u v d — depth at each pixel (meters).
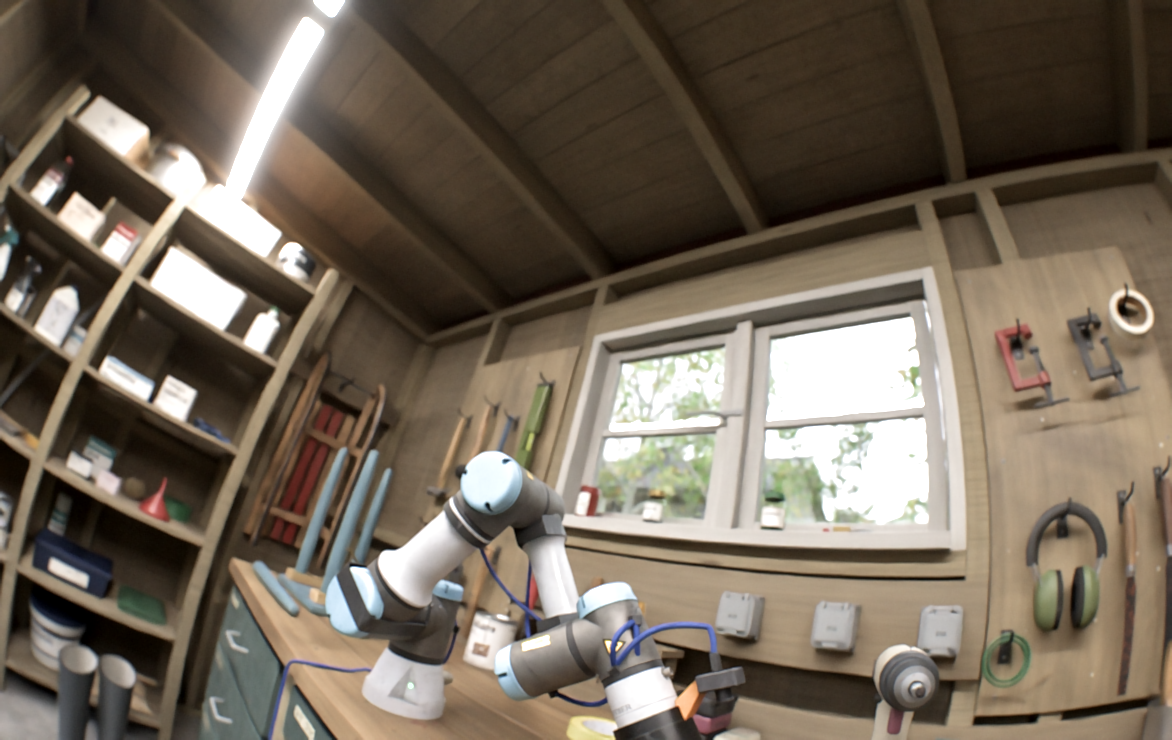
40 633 0.686
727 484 0.987
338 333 2.104
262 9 1.075
